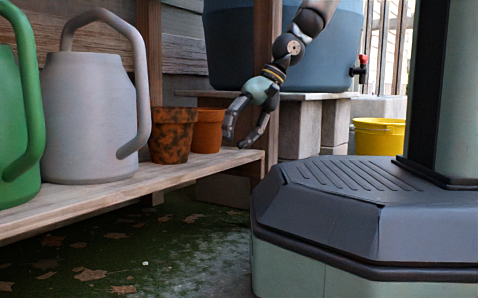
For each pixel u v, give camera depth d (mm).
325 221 633
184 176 849
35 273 918
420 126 803
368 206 604
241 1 1269
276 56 934
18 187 600
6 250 1039
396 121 2043
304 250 634
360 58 1349
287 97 1221
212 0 1367
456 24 678
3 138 574
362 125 1877
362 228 593
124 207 1410
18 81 601
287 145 1289
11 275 907
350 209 618
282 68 922
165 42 1518
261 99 908
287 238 663
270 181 827
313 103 1332
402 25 3111
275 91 855
